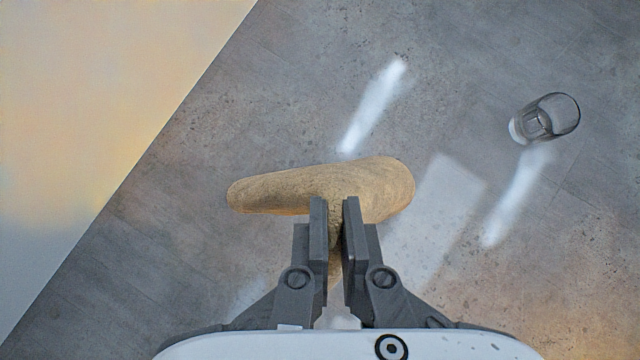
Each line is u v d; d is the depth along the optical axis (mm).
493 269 640
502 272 639
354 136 666
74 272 625
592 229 652
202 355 80
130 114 557
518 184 660
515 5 706
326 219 140
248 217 643
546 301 634
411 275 636
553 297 635
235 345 82
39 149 441
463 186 658
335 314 625
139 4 448
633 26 705
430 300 631
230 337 83
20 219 481
